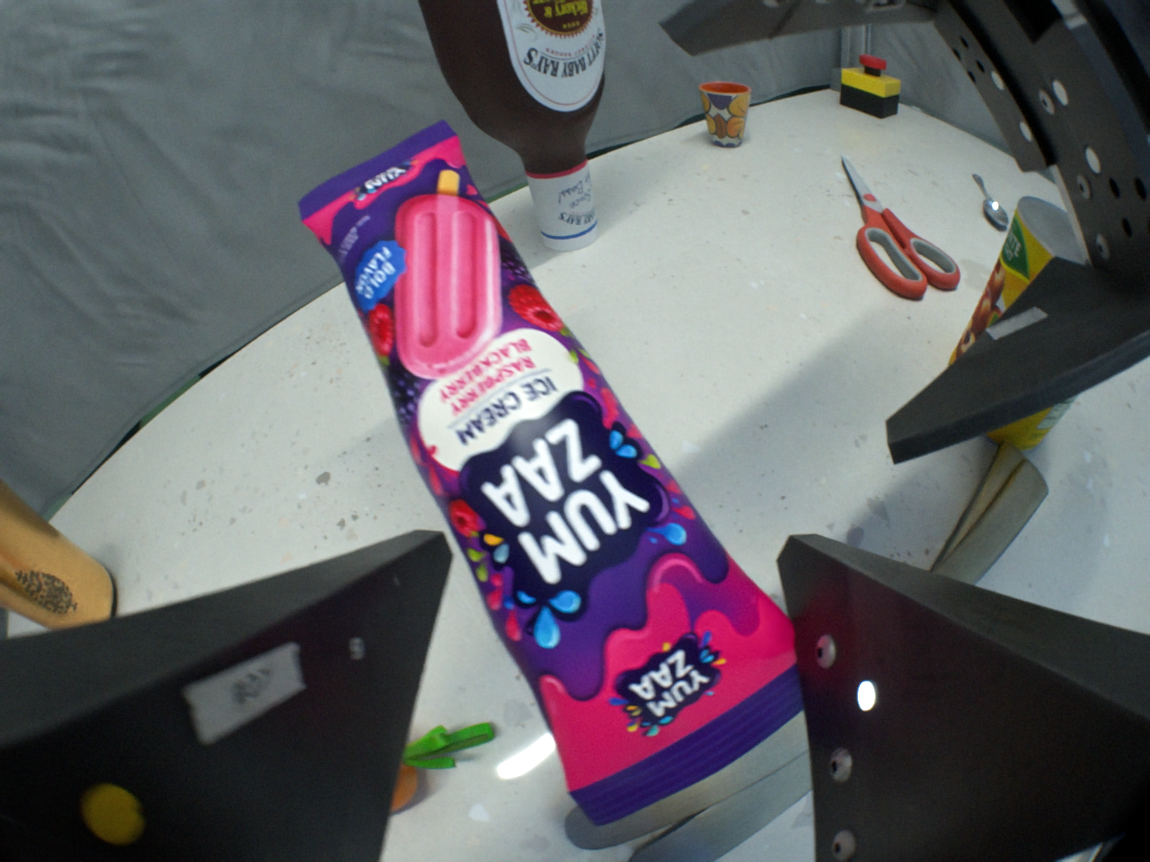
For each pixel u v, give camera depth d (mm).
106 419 275
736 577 77
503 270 98
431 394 88
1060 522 111
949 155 333
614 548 73
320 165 282
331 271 334
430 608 83
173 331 282
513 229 334
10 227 138
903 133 375
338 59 242
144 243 226
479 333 89
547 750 125
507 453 79
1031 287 67
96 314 229
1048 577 100
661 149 390
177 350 294
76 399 245
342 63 246
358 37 238
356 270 104
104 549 215
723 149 373
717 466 181
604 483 77
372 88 271
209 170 229
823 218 278
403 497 202
